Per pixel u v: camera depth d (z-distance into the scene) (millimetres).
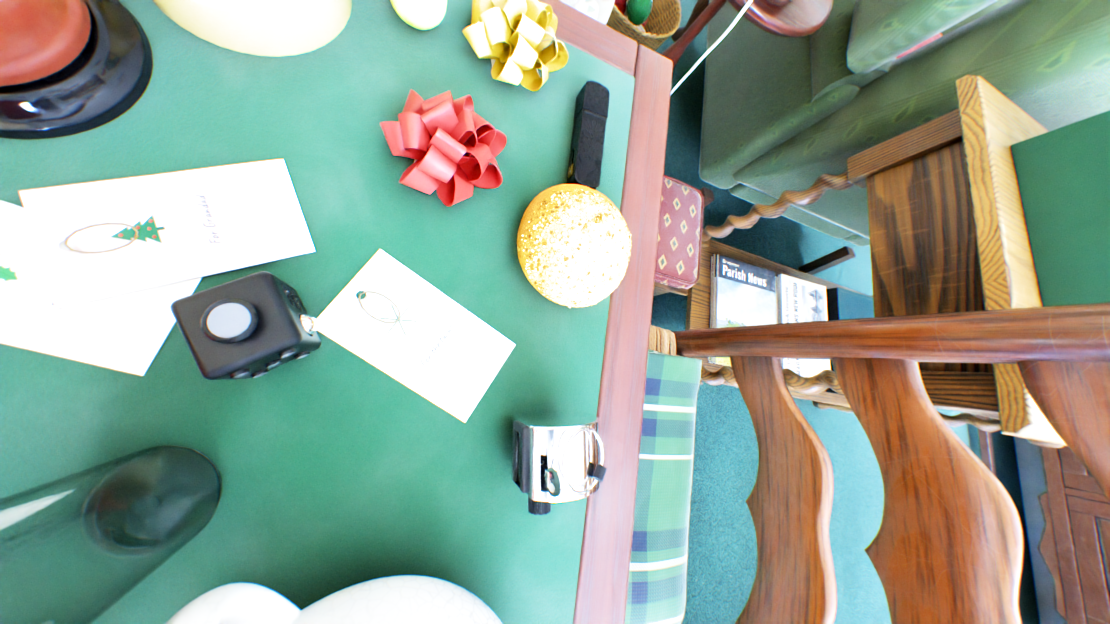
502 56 215
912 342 288
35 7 123
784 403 387
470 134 181
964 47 530
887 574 294
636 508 407
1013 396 353
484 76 218
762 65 853
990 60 499
